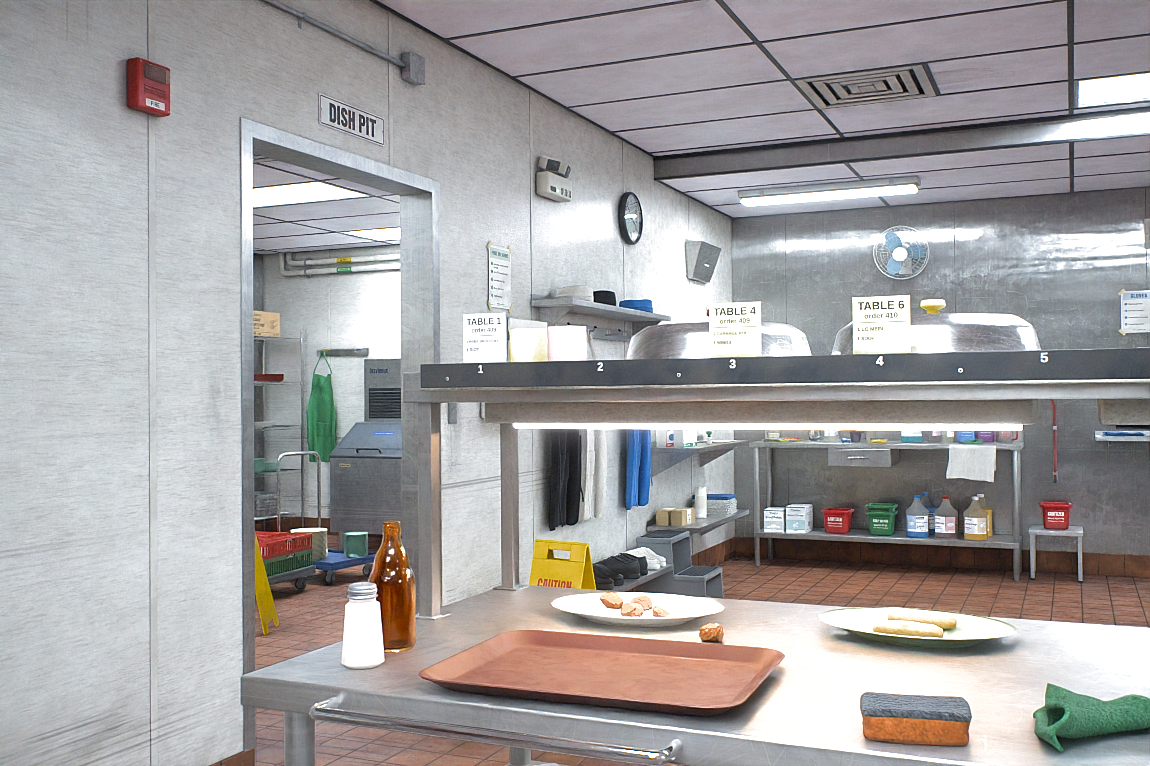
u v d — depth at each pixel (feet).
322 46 12.806
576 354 6.261
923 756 3.602
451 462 15.326
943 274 26.063
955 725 3.685
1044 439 25.139
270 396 34.068
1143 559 24.287
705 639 5.283
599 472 19.528
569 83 17.447
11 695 8.948
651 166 22.832
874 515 25.505
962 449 24.182
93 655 9.700
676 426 5.847
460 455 15.553
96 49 9.824
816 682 4.531
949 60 16.391
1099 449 24.678
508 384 5.564
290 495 33.725
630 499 20.762
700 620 5.787
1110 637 5.301
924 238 25.435
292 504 33.692
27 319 9.136
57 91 9.439
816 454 27.235
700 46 15.652
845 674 4.655
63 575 9.424
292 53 12.308
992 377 4.637
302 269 33.619
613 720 4.038
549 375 5.472
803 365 4.961
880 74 17.059
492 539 16.372
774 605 6.175
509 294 16.939
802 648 5.134
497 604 6.281
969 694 4.331
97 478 9.767
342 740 13.336
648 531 22.366
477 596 6.537
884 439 25.276
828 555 27.075
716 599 6.371
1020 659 4.885
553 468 17.738
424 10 14.085
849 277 26.948
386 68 14.002
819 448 27.206
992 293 25.618
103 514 9.822
